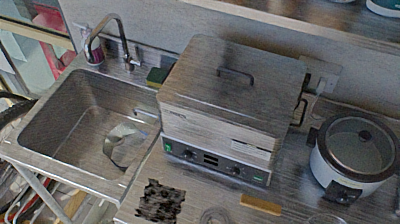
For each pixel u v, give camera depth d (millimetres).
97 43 1287
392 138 1004
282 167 1109
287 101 920
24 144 1210
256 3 782
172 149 1088
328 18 754
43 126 1278
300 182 1080
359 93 1121
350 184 963
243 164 1002
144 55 1325
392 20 751
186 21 1159
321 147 986
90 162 1359
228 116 891
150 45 1313
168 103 916
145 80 1313
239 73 929
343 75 1090
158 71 1296
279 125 876
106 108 1499
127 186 1072
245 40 1128
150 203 1037
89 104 1497
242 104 910
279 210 876
